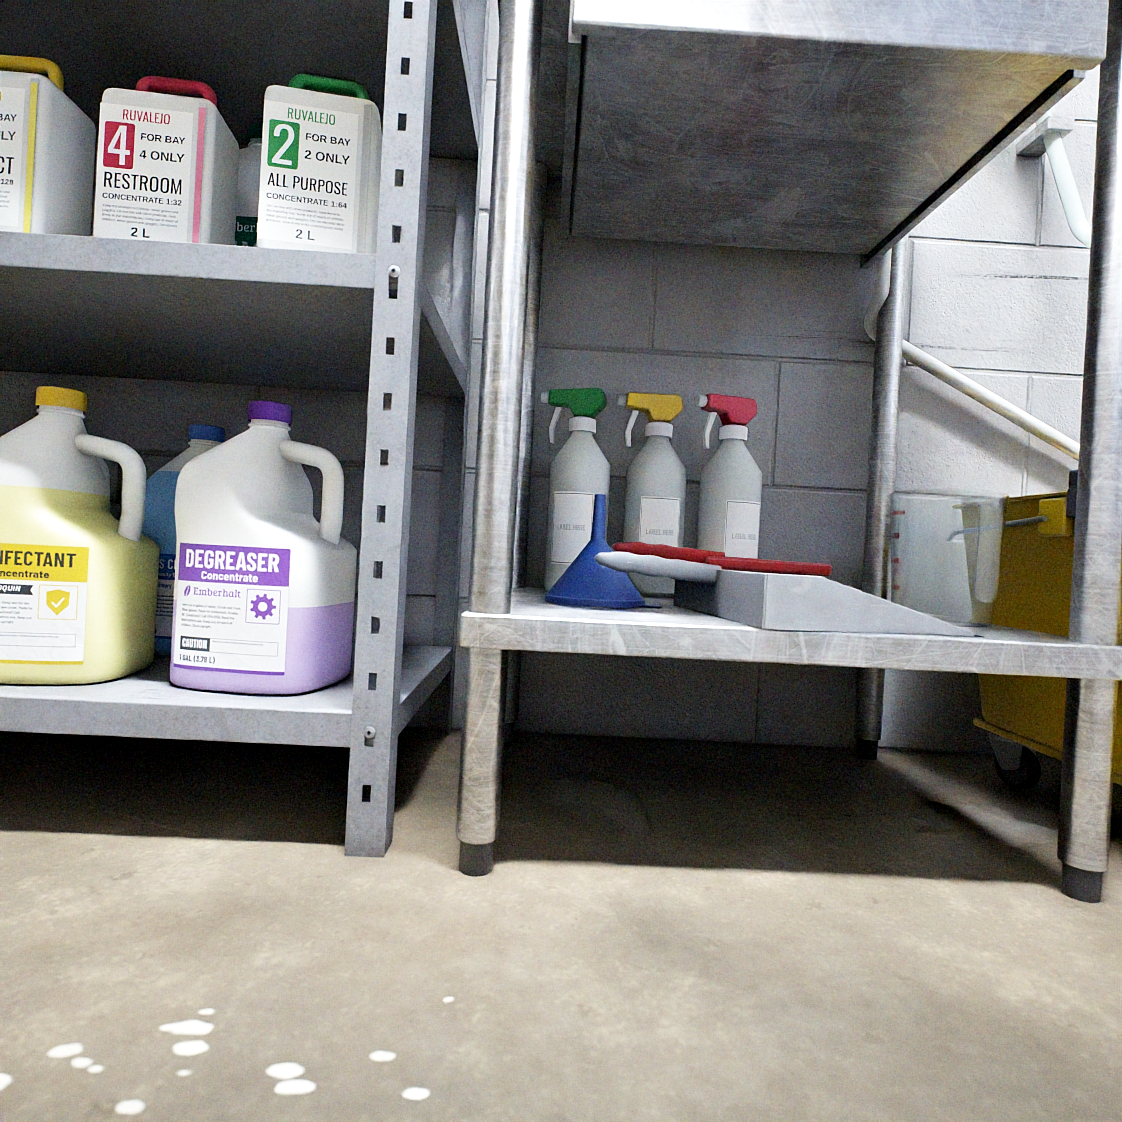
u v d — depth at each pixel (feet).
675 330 3.659
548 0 2.415
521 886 1.981
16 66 2.490
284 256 2.111
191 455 3.044
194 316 2.485
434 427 3.633
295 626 2.279
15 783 2.555
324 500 2.451
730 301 3.665
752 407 3.291
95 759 2.865
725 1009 1.487
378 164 2.506
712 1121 1.189
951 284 3.691
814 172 2.689
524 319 2.052
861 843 2.419
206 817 2.342
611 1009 1.467
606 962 1.635
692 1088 1.261
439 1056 1.306
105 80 3.123
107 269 2.099
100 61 2.997
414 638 3.633
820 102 2.280
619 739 3.606
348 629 2.582
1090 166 3.705
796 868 2.193
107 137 2.413
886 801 2.868
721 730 3.670
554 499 3.218
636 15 1.957
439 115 3.247
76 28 2.805
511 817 2.484
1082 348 3.707
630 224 3.192
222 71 3.019
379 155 2.523
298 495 2.544
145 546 2.528
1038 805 2.920
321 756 3.062
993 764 3.511
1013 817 2.759
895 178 2.700
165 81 2.555
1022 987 1.624
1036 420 3.597
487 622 2.004
